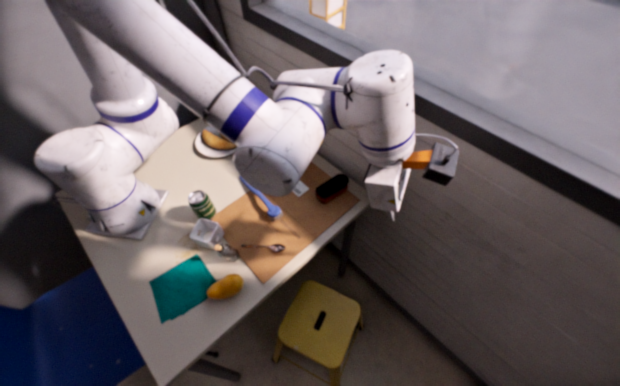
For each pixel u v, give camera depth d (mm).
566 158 544
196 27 1140
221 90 380
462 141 653
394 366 1342
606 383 753
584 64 2813
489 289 877
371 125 450
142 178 1053
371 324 1448
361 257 1448
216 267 853
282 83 425
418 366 1341
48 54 860
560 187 550
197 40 385
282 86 493
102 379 925
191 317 772
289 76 495
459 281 968
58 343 998
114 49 373
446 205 806
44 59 860
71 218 955
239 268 850
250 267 848
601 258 576
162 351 725
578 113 2387
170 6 1036
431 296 1159
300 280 1581
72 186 728
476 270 871
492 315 940
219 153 1110
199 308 785
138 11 351
